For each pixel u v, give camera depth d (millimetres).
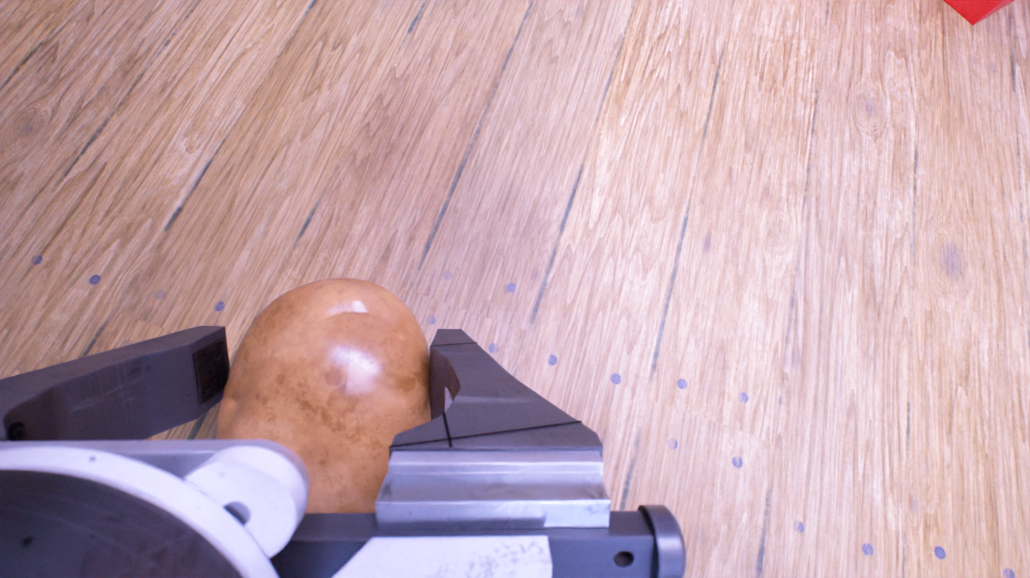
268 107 243
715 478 197
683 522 190
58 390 109
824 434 206
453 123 247
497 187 236
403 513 75
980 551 194
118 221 217
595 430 200
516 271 222
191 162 229
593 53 269
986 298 233
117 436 123
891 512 197
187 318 204
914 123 267
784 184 248
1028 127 272
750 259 232
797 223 240
